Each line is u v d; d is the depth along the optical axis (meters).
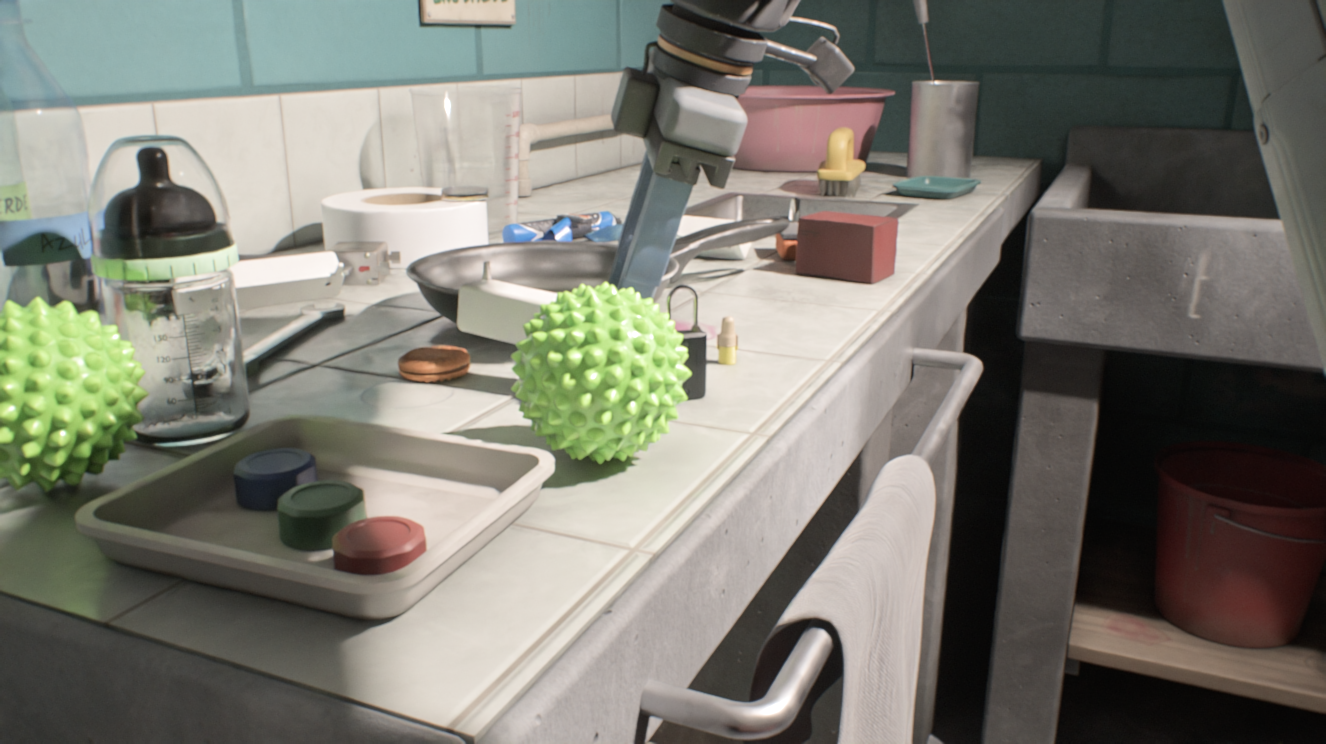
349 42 1.134
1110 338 1.328
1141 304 1.303
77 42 0.850
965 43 1.883
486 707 0.340
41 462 0.472
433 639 0.379
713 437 0.570
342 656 0.368
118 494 0.444
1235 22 0.225
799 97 1.604
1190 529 1.506
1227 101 1.743
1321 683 1.435
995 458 2.066
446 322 0.799
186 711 0.364
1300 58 0.207
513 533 0.460
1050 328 1.355
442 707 0.340
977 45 1.876
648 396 0.500
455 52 1.307
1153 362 1.899
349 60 1.137
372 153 1.173
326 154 1.107
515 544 0.450
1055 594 1.484
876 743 0.539
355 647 0.374
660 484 0.510
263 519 0.466
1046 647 1.511
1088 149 1.804
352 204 1.007
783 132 1.646
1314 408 1.812
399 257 0.961
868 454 0.972
